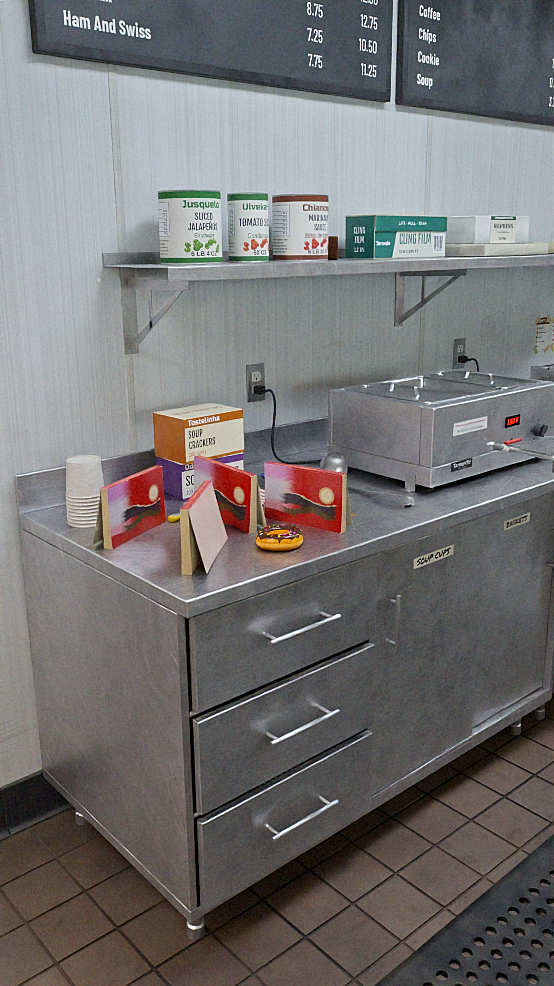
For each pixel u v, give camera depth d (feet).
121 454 7.673
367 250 8.425
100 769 6.755
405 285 9.687
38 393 7.028
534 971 6.115
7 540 7.115
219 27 7.323
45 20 6.348
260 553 6.087
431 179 9.610
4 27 6.263
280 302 8.528
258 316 8.381
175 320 7.758
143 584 5.656
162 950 6.375
